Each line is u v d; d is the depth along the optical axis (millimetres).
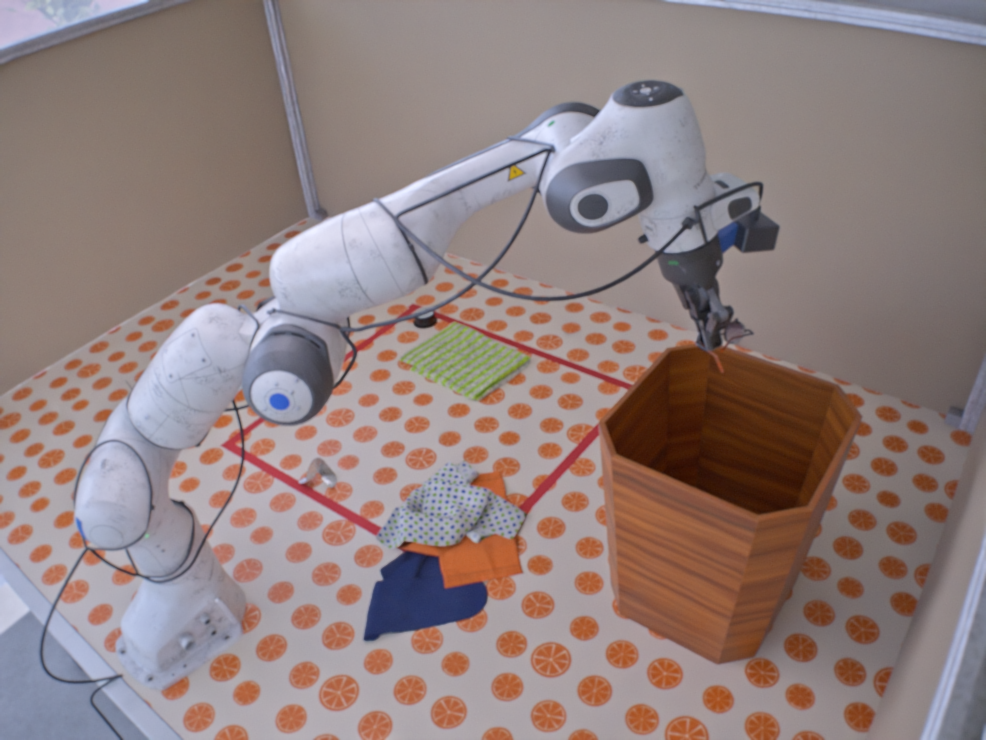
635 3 1421
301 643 1174
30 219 1688
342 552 1317
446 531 1297
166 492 1017
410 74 1865
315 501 1418
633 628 1154
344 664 1139
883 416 1479
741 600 973
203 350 880
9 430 1651
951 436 1416
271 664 1145
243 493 1447
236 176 2125
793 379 1069
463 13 1673
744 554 907
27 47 1531
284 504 1418
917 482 1332
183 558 1089
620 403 1041
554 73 1617
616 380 1636
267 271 2137
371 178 2161
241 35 1983
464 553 1281
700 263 855
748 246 867
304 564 1301
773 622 1125
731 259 1595
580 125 824
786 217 1468
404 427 1568
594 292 739
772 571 937
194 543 1102
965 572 654
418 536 1288
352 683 1112
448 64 1777
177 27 1827
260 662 1149
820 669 1064
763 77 1349
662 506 953
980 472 914
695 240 827
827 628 1118
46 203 1708
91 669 1151
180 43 1849
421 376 1699
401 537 1290
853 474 1364
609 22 1476
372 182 2168
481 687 1094
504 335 1800
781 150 1402
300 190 2331
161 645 1108
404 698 1088
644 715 1038
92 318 1901
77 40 1636
